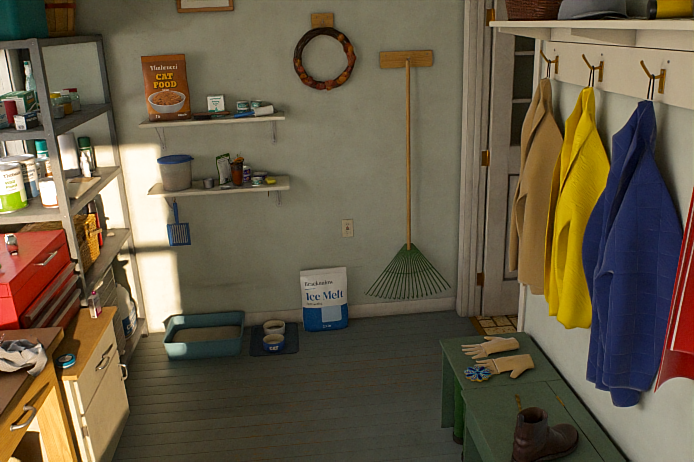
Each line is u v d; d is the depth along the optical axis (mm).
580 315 2073
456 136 3562
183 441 2762
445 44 3380
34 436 2197
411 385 3132
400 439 2727
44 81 2360
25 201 2643
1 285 1993
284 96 3384
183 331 3684
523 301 2714
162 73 3150
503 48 3252
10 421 1656
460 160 3613
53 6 2760
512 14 2075
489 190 3513
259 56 3299
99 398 2400
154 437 2795
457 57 3411
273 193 3562
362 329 3725
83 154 3100
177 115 3211
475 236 3644
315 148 3499
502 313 3794
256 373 3293
